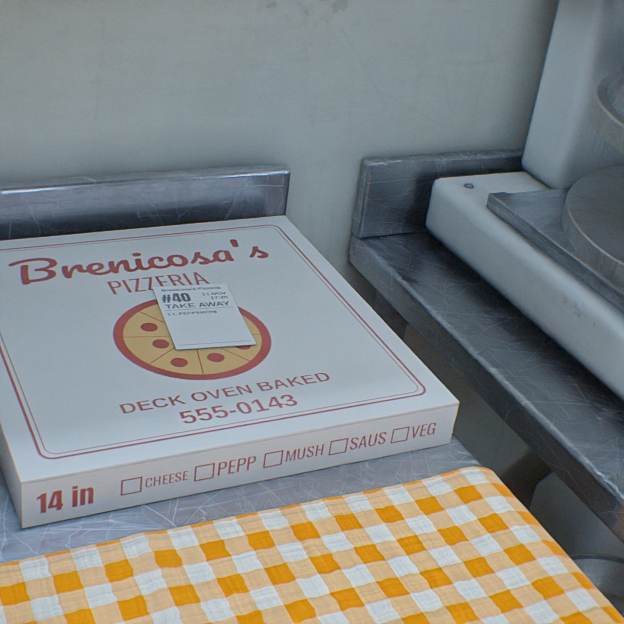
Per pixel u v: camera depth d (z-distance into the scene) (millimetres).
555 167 1271
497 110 1326
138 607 726
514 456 1688
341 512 834
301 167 1249
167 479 816
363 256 1300
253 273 1067
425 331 1189
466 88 1290
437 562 798
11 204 1077
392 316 1328
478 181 1290
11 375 870
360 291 1383
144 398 863
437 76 1263
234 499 836
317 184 1270
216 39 1124
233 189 1176
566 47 1228
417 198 1315
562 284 1092
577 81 1218
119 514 806
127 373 891
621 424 1024
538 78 1327
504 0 1248
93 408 844
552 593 779
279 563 779
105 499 800
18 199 1077
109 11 1062
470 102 1303
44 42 1051
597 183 1205
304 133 1227
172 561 766
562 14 1228
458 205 1245
